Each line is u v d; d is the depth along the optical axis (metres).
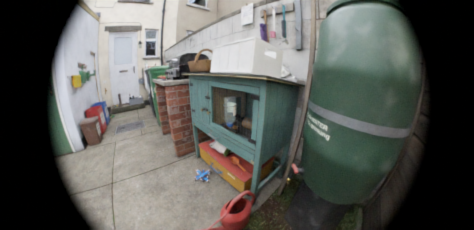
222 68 0.701
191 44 2.005
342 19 0.281
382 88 0.218
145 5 2.489
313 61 0.687
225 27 1.341
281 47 0.937
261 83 0.575
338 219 0.439
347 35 0.277
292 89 0.782
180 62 1.145
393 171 0.399
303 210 0.543
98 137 1.232
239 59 0.594
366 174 0.267
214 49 0.757
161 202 0.737
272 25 0.944
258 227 0.627
